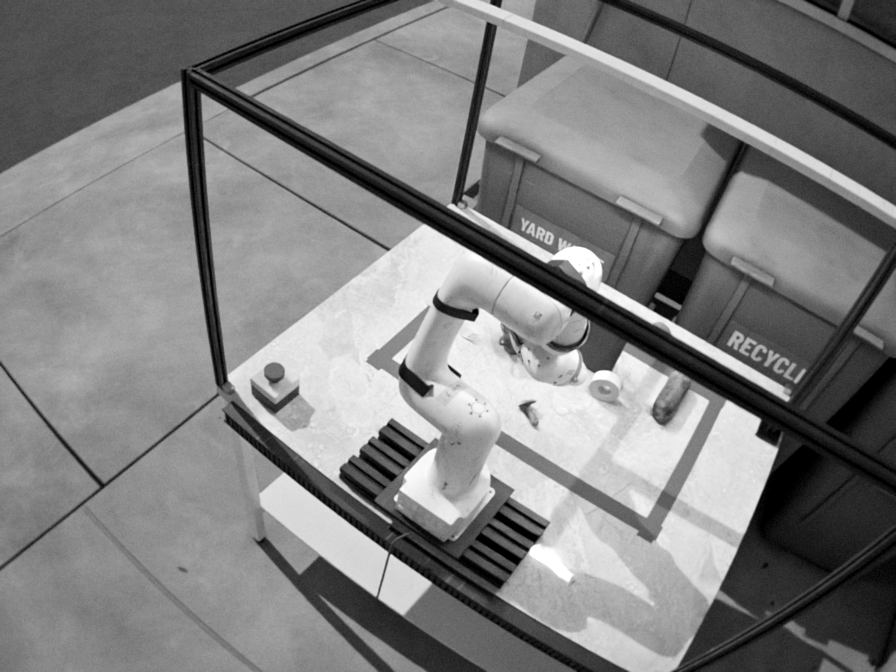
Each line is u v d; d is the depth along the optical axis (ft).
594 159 5.392
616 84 6.422
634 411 4.427
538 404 4.412
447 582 3.363
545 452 4.114
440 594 4.973
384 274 5.201
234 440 4.630
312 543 5.216
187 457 6.436
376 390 4.360
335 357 4.529
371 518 3.639
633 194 5.197
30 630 4.497
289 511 5.427
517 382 4.542
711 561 3.505
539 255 5.582
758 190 5.344
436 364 3.194
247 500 5.244
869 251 4.867
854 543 5.348
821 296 4.509
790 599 5.555
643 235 5.368
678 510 3.809
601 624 3.178
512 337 3.660
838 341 3.654
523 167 5.788
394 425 4.013
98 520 5.651
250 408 4.110
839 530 5.415
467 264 3.000
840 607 5.383
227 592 5.354
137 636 4.785
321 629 5.213
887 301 4.396
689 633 3.110
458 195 5.869
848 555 5.470
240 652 4.891
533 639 3.140
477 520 3.538
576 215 5.697
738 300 5.044
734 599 5.620
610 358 4.513
